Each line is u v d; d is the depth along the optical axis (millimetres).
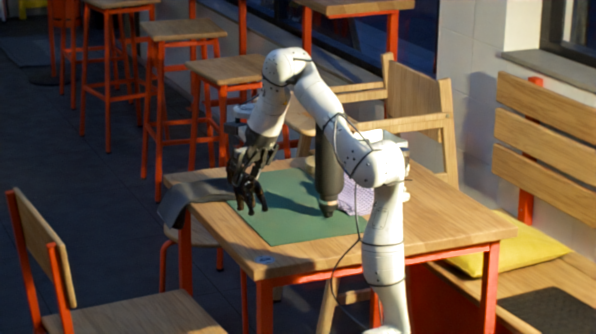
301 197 3015
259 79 4209
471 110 3866
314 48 5191
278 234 2773
